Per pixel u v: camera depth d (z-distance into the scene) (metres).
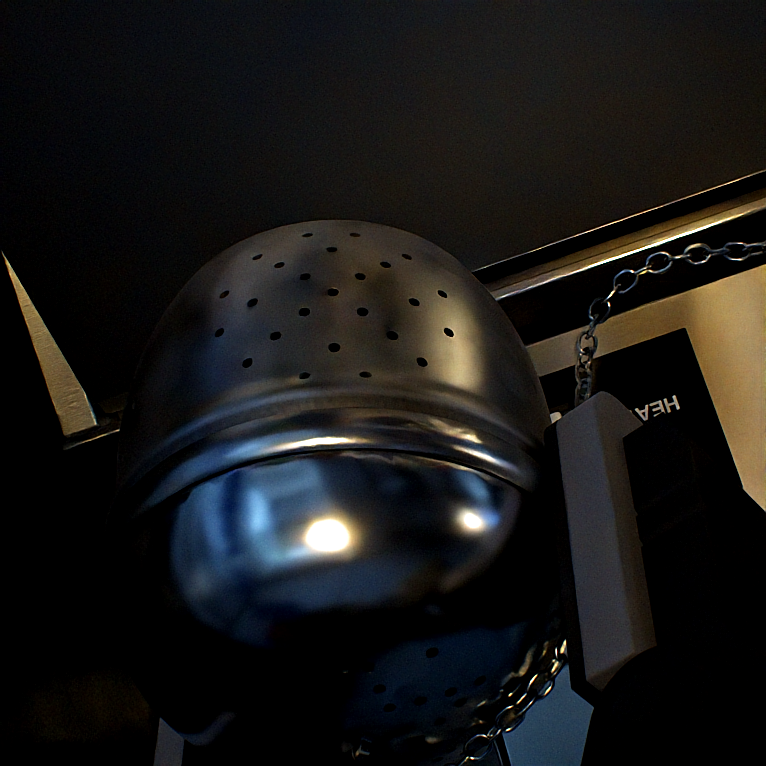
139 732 0.562
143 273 0.451
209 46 0.410
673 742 0.121
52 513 0.551
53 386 0.485
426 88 0.425
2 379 0.545
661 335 0.461
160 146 0.427
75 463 0.593
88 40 0.405
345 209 0.445
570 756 0.428
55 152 0.424
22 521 0.520
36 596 0.510
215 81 0.417
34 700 0.479
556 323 0.496
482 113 0.432
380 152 0.436
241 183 0.437
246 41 0.411
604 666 0.134
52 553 0.538
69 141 0.422
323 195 0.442
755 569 0.147
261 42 0.411
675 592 0.139
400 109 0.428
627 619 0.136
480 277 0.635
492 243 0.458
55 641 0.513
